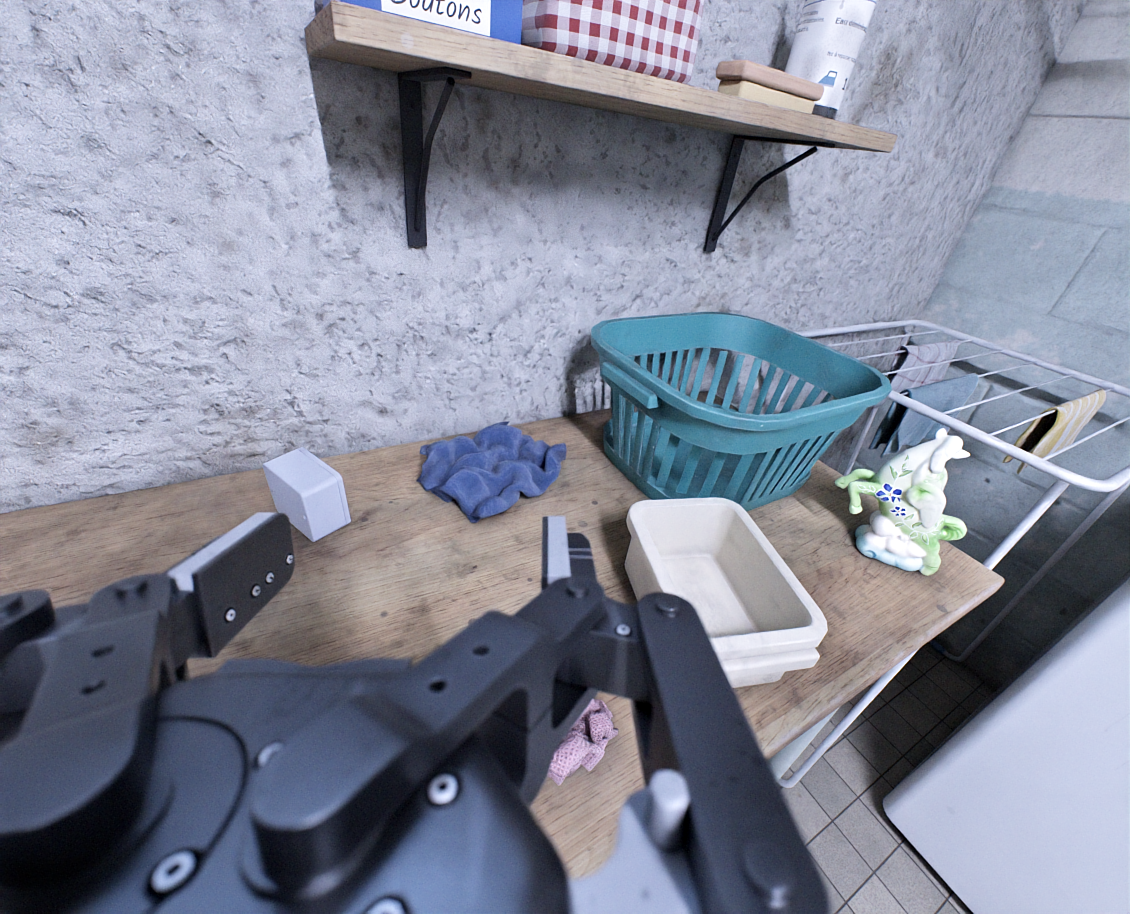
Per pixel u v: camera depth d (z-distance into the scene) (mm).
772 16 693
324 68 486
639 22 464
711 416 540
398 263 618
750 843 52
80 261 473
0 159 416
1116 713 696
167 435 593
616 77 436
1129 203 1020
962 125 1033
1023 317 1199
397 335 669
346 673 78
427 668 71
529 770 83
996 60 975
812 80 653
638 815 63
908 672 1416
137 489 608
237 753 63
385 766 53
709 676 78
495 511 609
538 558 584
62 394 521
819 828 1050
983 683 1415
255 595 124
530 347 783
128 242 483
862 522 725
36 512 550
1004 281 1218
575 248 732
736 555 566
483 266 674
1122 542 1118
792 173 868
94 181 449
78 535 530
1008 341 1232
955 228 1241
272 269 556
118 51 416
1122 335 1060
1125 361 1063
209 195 496
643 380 603
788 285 1027
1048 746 774
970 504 1369
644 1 456
